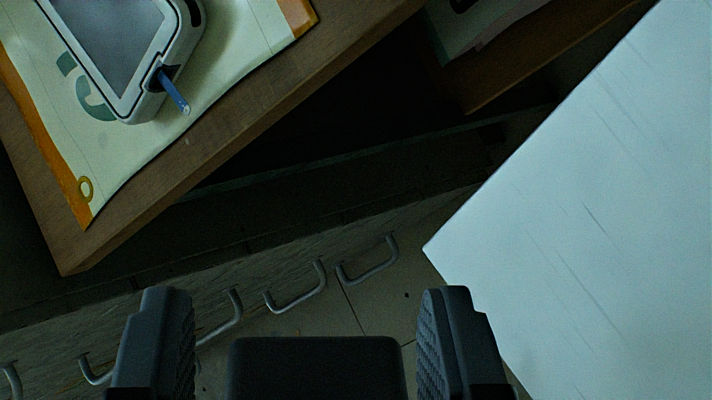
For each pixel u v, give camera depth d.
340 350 0.198
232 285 1.288
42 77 0.895
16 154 0.943
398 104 1.399
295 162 1.095
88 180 0.879
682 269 0.594
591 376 0.644
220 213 1.125
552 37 1.226
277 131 1.232
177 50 0.750
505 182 0.657
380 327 1.765
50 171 0.915
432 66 1.338
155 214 0.872
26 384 1.274
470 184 1.434
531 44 1.244
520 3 1.204
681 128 0.580
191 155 0.797
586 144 0.617
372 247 1.600
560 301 0.648
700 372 0.599
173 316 0.255
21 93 0.918
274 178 1.106
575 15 1.202
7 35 0.914
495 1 1.215
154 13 0.752
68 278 0.976
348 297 1.798
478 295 0.685
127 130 0.837
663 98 0.583
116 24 0.780
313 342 0.200
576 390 0.652
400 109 1.398
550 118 0.629
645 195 0.600
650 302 0.610
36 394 1.406
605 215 0.618
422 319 0.279
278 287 1.527
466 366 0.240
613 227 0.616
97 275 0.997
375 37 0.691
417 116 1.260
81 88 0.864
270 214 1.171
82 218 0.894
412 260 1.696
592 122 0.612
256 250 1.140
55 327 1.002
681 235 0.591
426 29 1.281
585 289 0.635
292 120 1.256
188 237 1.084
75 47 0.814
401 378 0.192
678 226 0.591
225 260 1.107
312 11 0.695
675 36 0.572
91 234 0.895
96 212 0.879
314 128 1.275
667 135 0.585
